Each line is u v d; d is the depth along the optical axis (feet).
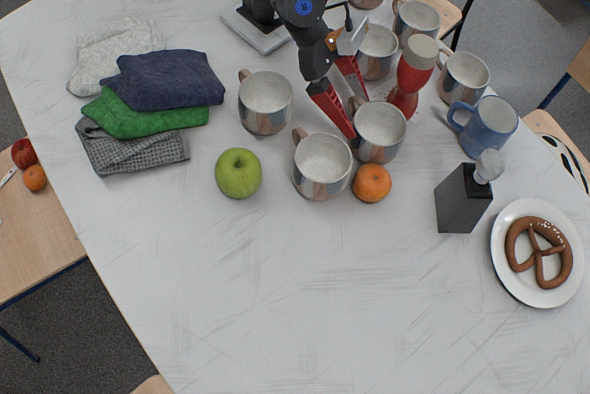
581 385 2.174
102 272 2.327
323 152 2.601
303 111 2.790
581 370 2.210
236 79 2.865
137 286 2.311
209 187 2.557
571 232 2.494
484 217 2.571
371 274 2.405
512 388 2.173
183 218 2.476
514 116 2.514
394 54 2.714
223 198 2.535
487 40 6.474
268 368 2.185
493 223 2.558
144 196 2.515
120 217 2.457
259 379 2.160
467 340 2.278
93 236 2.404
